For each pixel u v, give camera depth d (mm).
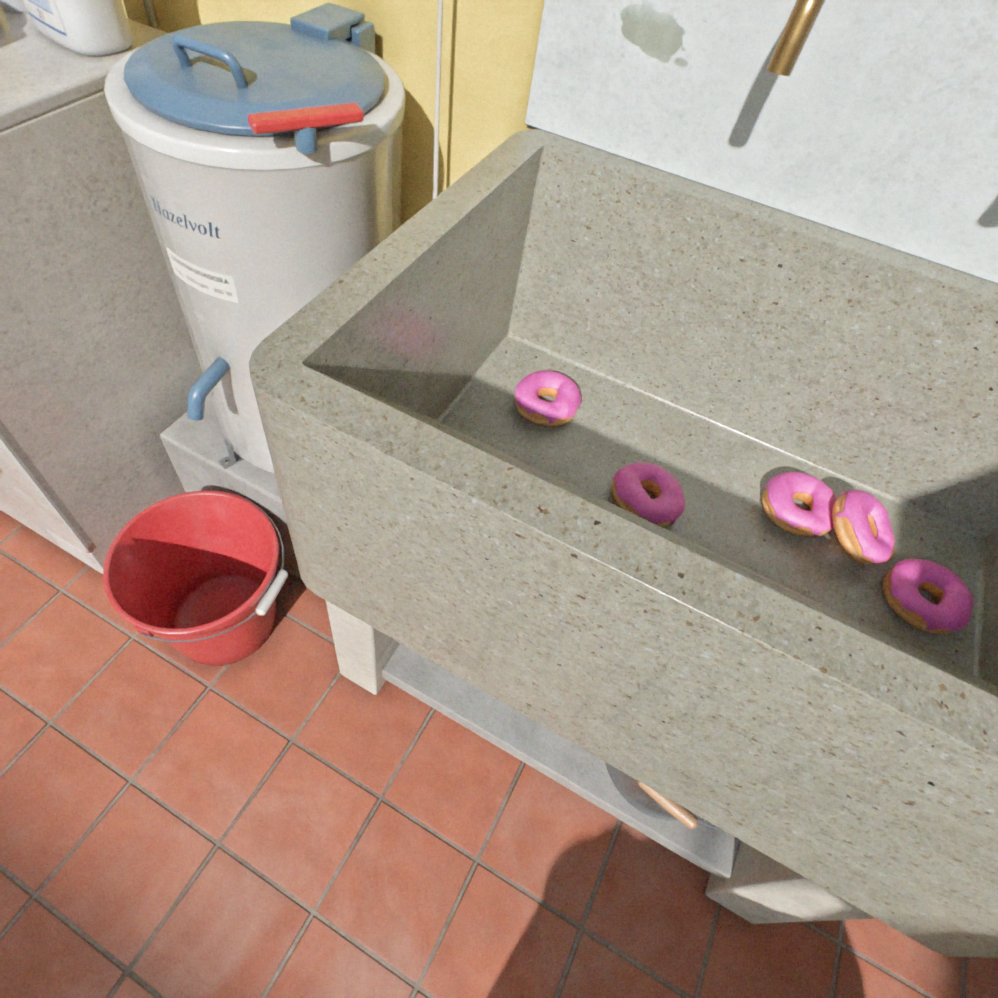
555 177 825
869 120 652
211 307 835
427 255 650
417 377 778
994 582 808
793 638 413
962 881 496
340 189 724
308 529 655
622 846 1103
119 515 1247
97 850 1034
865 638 418
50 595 1289
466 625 626
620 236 837
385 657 1135
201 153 654
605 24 709
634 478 829
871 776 456
